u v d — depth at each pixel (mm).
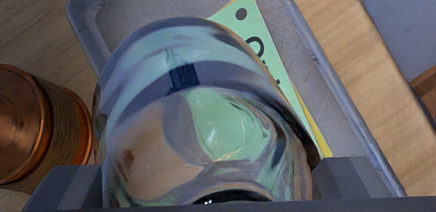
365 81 528
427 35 1202
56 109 515
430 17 1151
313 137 519
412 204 97
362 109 526
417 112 520
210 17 544
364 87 528
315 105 526
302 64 533
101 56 551
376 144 507
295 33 537
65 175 147
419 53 1246
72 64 563
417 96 1253
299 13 527
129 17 558
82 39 538
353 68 531
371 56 531
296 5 538
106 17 560
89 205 141
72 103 538
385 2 1026
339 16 539
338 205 96
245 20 540
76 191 139
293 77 532
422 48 1235
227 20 542
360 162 157
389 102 524
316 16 541
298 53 534
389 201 97
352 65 532
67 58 565
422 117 520
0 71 509
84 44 537
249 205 95
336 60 534
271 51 533
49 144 509
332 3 541
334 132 521
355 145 518
